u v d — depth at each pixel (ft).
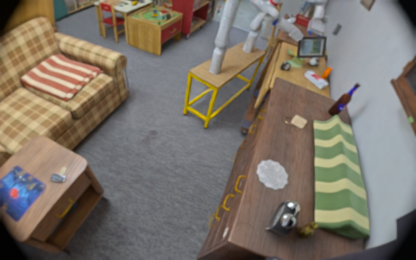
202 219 4.590
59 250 3.077
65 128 4.318
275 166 2.546
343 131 2.901
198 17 11.276
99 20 8.516
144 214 4.421
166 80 7.725
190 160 5.577
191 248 4.133
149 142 5.721
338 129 2.794
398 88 2.043
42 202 2.524
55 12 9.001
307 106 3.559
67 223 3.437
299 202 2.273
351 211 1.941
